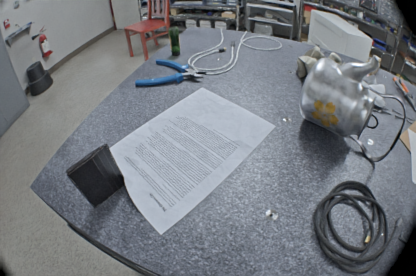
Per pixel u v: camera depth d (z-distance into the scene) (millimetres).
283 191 334
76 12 2953
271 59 666
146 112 504
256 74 597
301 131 428
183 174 375
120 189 358
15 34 1832
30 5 2003
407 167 312
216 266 258
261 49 719
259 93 530
